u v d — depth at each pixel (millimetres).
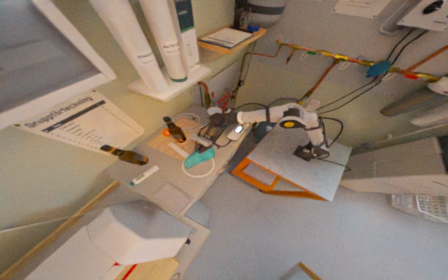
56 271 320
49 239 520
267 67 1054
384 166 1021
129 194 660
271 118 396
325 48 783
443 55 618
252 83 1256
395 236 1184
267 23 645
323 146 492
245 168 1148
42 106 237
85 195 557
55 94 241
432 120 772
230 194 1308
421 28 538
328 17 671
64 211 519
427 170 785
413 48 639
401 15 561
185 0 310
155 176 549
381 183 1042
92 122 402
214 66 767
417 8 502
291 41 826
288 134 714
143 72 325
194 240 572
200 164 589
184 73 418
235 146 651
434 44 602
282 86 1144
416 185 884
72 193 499
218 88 960
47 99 237
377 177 1014
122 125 495
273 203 1283
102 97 383
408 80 747
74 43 223
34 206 414
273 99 1315
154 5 252
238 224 1171
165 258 432
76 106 346
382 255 1103
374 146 1278
